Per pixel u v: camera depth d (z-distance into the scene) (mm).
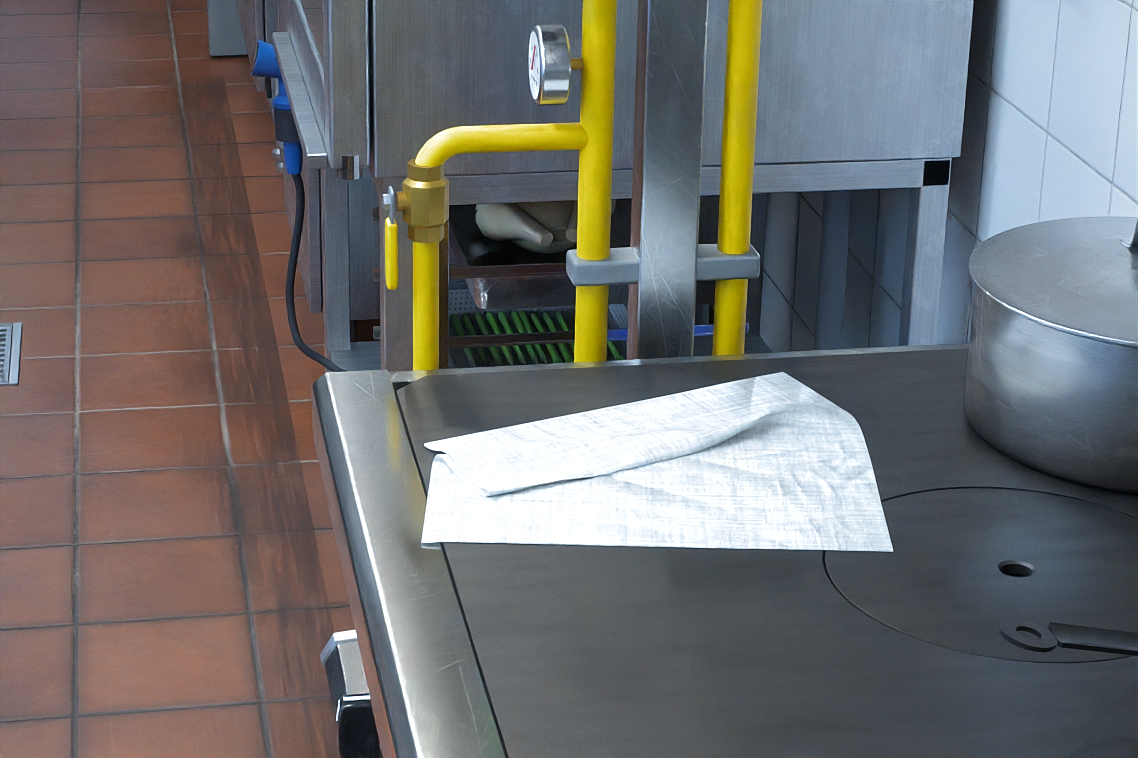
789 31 2968
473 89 2921
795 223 4036
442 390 1909
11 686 3254
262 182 5318
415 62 2895
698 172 1973
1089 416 1741
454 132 1937
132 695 3239
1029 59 2962
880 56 3002
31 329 4470
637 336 2020
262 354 4377
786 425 1850
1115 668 1515
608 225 1988
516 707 1454
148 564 3597
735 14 1939
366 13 2864
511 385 1921
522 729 1430
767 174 3040
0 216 5065
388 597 1586
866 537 1677
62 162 5421
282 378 4274
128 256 4852
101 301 4613
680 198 1979
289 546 3659
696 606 1579
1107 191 2747
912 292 3141
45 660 3322
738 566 1634
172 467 3918
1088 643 1388
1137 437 1731
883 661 1516
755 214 3982
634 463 1776
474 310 3652
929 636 1548
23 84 6009
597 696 1468
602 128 1950
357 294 4116
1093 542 1681
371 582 1611
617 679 1488
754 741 1423
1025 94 2981
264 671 3307
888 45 2999
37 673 3288
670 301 2012
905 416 1880
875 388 1932
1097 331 1718
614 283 1999
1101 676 1505
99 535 3683
